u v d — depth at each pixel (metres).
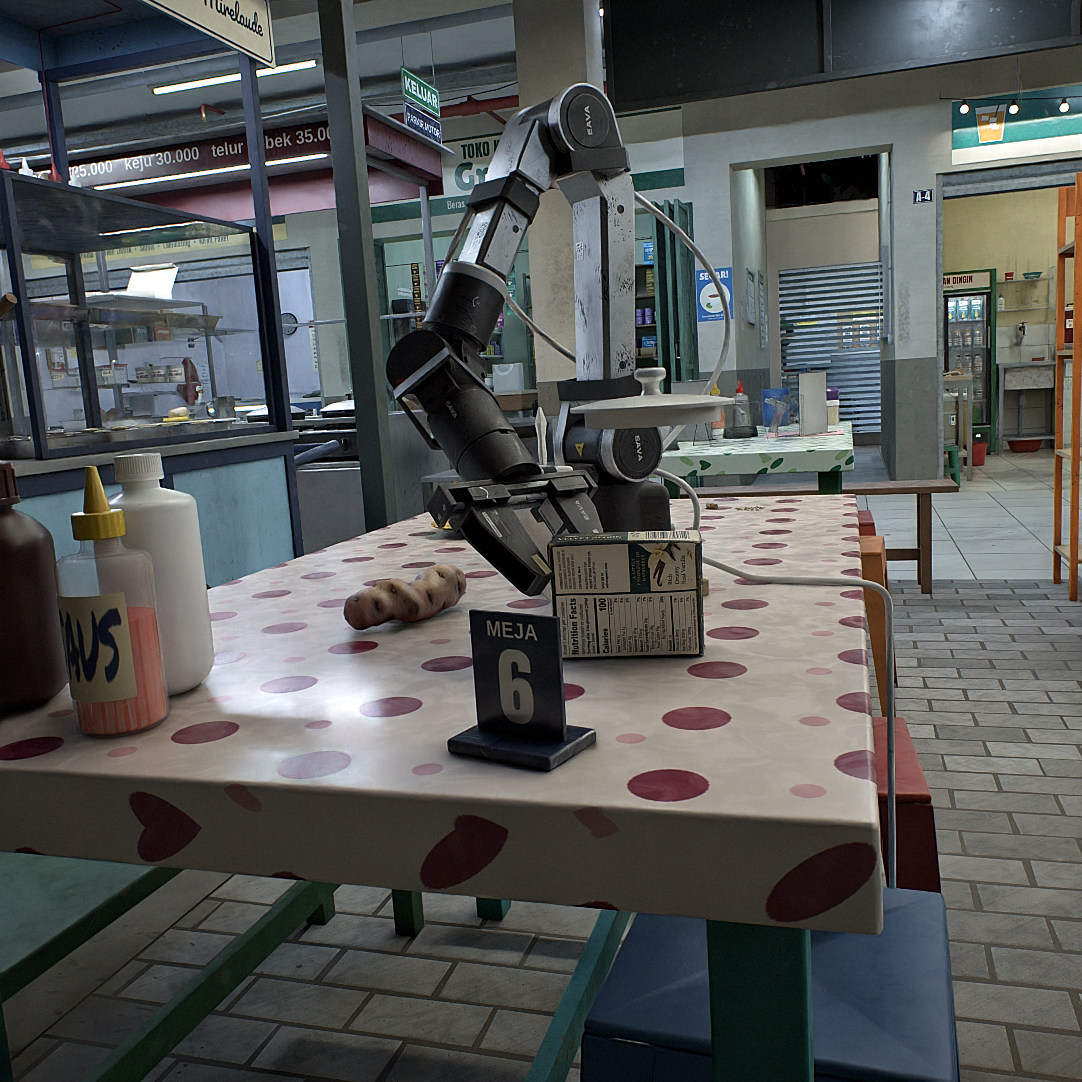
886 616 0.929
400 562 1.214
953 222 9.749
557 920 1.783
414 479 4.244
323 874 0.536
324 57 2.258
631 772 0.522
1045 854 1.901
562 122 0.842
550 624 0.541
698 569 0.714
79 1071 1.454
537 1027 1.490
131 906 1.078
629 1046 0.769
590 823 0.486
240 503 2.496
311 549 4.134
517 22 4.160
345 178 2.290
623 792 0.497
